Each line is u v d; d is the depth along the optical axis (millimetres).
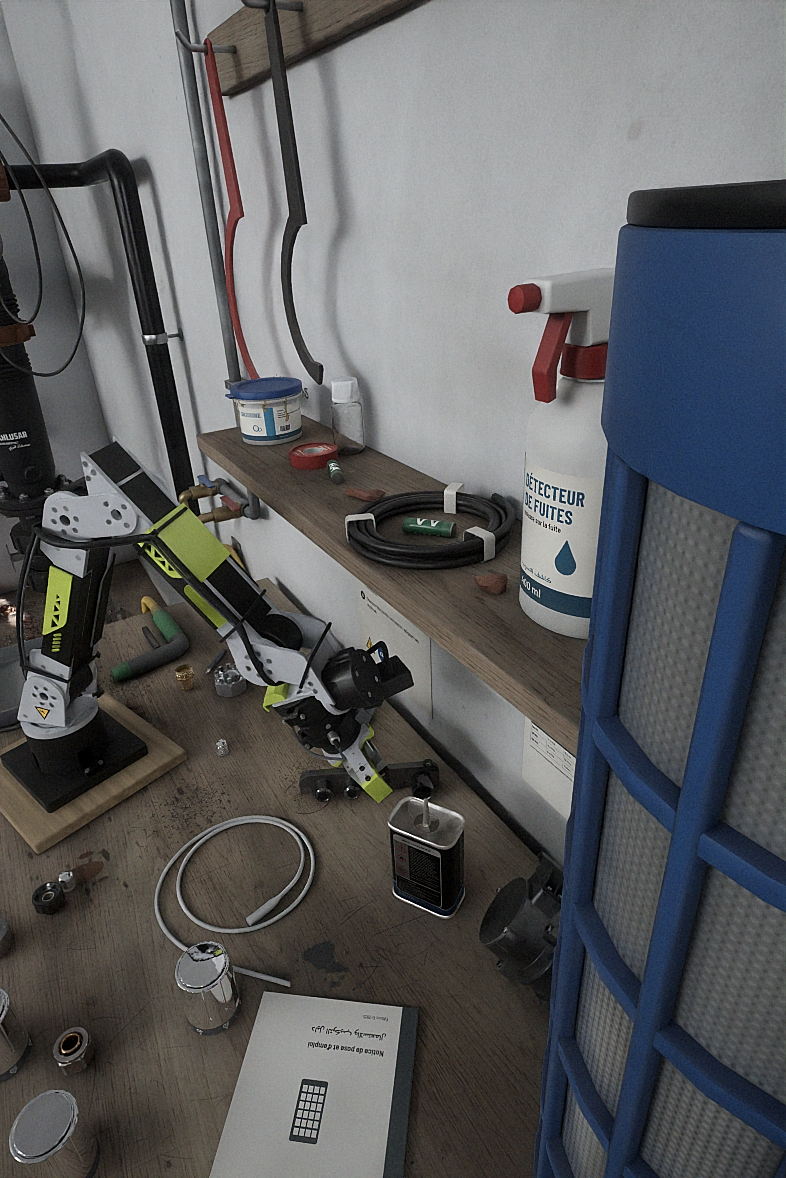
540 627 500
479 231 608
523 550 499
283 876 781
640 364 106
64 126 2076
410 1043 613
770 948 120
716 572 106
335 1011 642
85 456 674
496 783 864
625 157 463
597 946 162
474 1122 561
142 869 801
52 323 2928
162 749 956
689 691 118
